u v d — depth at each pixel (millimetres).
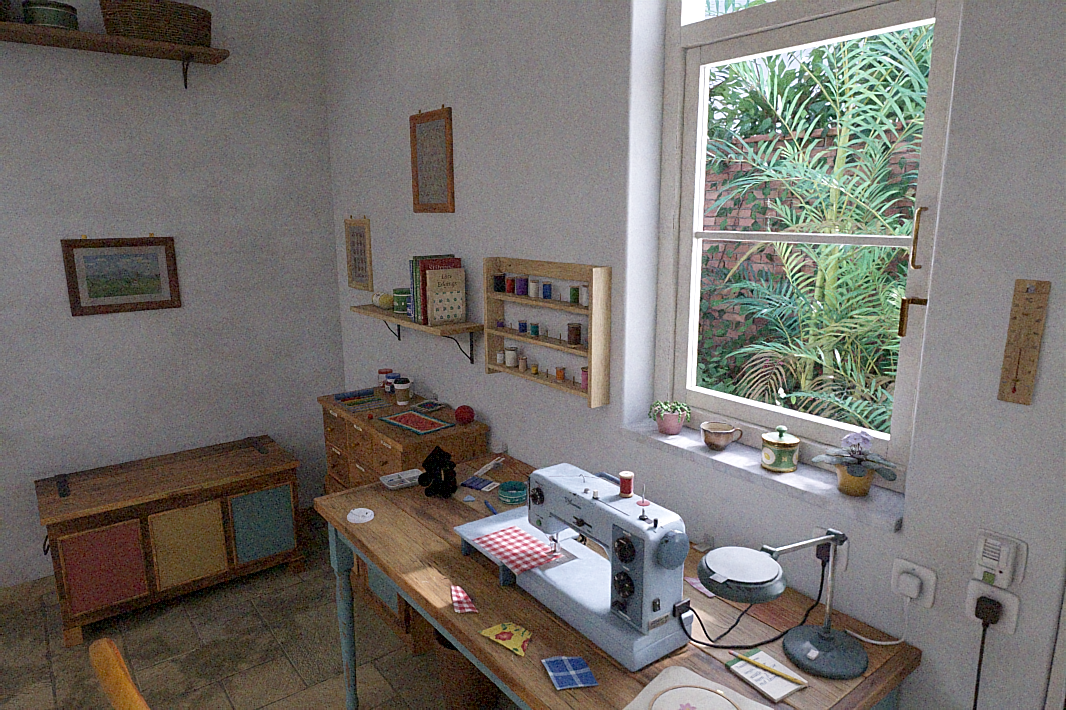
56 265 2848
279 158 3319
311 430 3643
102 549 2643
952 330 1282
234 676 2463
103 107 2858
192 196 3115
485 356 2430
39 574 2990
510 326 2414
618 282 1961
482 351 2581
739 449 1813
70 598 2602
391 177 2973
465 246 2577
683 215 1936
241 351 3357
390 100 2887
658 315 2031
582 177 2021
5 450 2844
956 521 1322
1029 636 1249
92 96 2829
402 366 3134
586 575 1531
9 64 2653
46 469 2943
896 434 1543
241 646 2632
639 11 1806
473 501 2098
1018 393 1197
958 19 1320
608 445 2089
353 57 3108
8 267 2752
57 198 2813
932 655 1393
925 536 1372
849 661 1321
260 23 3170
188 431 3268
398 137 2875
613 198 1933
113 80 2864
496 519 1808
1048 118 1125
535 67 2123
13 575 2933
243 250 3287
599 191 1973
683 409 1955
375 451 2584
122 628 2750
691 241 1926
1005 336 1215
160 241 3051
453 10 2432
